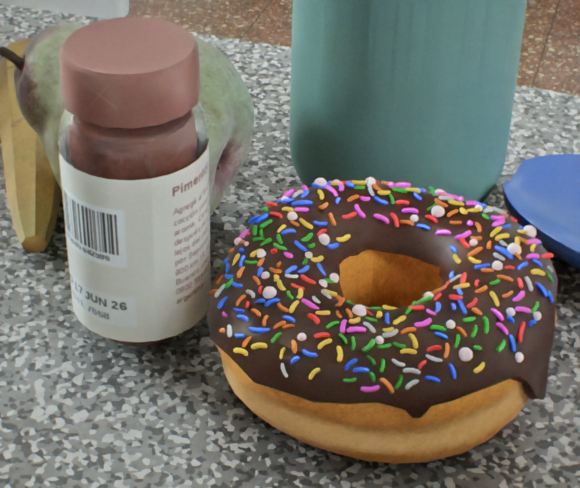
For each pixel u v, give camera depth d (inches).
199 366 15.60
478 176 17.23
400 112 16.26
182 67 13.69
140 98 13.55
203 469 14.15
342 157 16.94
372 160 16.75
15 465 14.10
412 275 15.44
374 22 15.64
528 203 17.88
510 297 13.84
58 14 23.88
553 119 20.98
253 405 14.10
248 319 13.85
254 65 22.28
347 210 15.35
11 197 17.67
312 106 16.95
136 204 14.20
